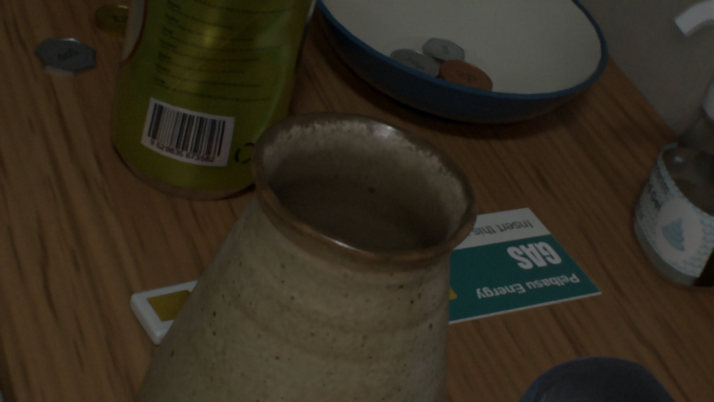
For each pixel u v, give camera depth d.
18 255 0.484
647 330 0.539
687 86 0.666
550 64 0.650
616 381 0.385
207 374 0.367
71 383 0.443
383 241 0.403
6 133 0.538
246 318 0.358
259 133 0.517
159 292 0.475
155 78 0.500
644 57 0.696
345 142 0.382
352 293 0.347
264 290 0.354
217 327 0.365
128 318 0.473
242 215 0.370
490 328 0.516
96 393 0.442
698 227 0.545
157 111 0.506
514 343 0.513
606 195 0.608
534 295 0.537
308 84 0.620
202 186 0.520
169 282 0.493
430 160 0.378
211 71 0.496
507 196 0.589
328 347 0.352
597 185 0.613
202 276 0.384
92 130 0.553
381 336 0.354
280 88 0.513
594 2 0.734
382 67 0.577
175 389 0.377
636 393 0.388
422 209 0.382
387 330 0.354
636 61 0.702
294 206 0.395
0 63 0.574
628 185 0.619
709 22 0.509
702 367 0.529
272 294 0.352
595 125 0.654
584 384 0.382
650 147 0.651
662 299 0.558
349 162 0.386
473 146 0.613
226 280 0.365
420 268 0.349
